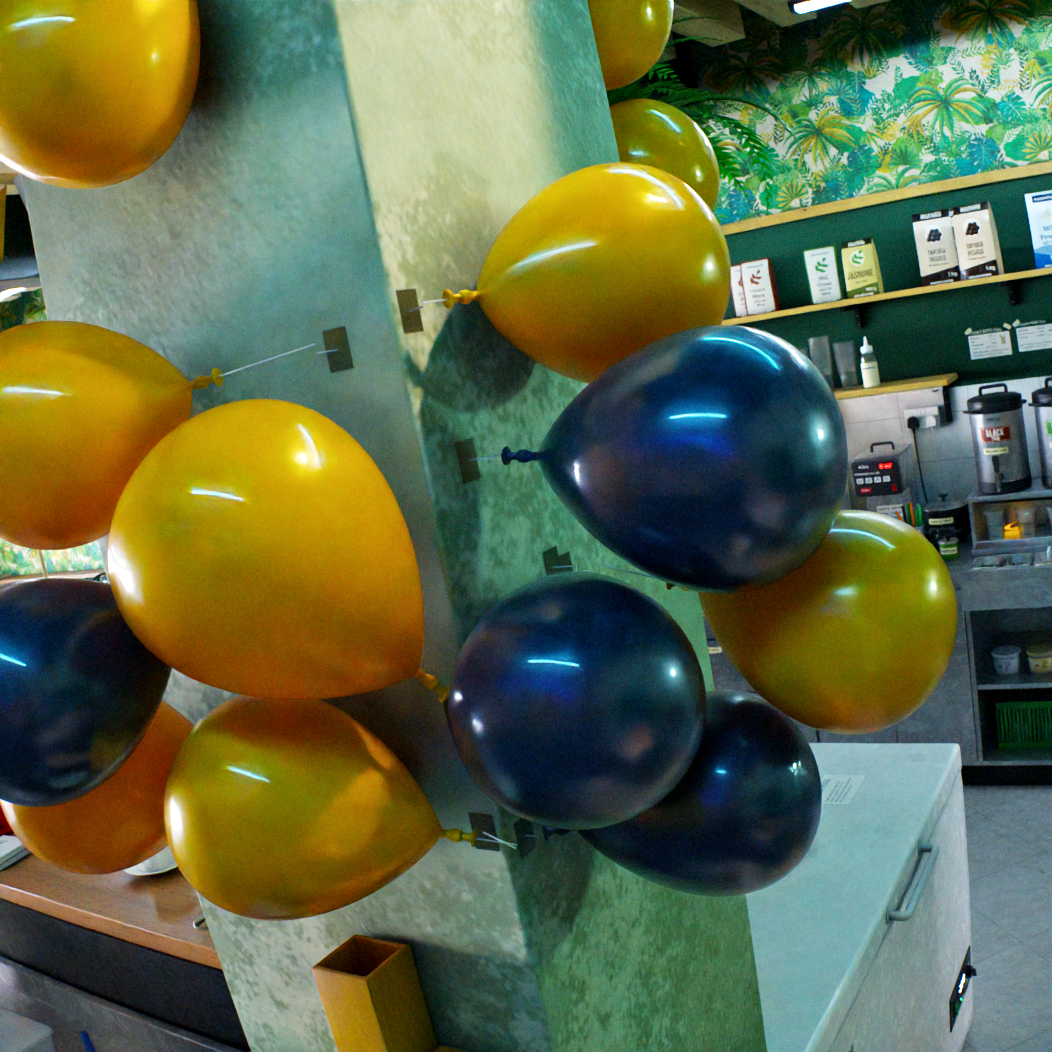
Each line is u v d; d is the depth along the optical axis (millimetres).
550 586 770
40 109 724
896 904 1911
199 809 774
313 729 815
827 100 4260
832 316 4481
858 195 4296
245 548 675
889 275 4312
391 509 760
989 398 3911
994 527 4294
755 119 4440
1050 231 3728
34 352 815
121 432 824
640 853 859
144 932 1684
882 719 809
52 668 754
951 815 2360
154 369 844
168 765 924
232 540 673
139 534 689
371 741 847
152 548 681
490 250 846
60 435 803
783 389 711
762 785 832
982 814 3750
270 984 1118
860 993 1720
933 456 4393
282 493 687
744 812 827
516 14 1003
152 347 970
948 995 2315
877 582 781
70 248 1004
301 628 700
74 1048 1751
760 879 851
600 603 745
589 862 992
